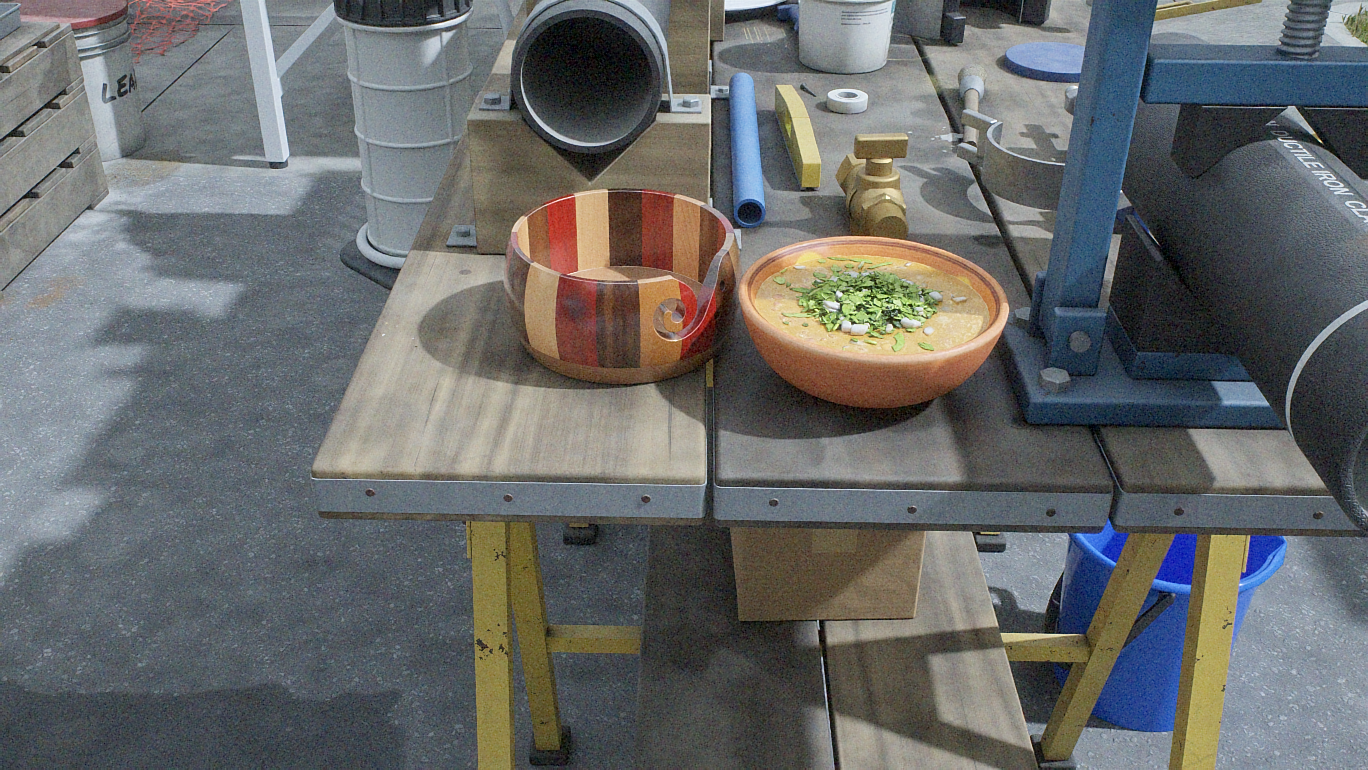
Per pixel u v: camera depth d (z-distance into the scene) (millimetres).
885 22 1551
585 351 927
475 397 935
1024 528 872
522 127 1074
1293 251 742
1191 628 1191
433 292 1074
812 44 1566
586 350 926
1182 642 1650
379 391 940
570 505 869
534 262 928
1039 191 1181
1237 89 829
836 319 909
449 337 1009
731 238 965
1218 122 841
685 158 1085
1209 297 818
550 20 1023
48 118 2956
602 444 884
